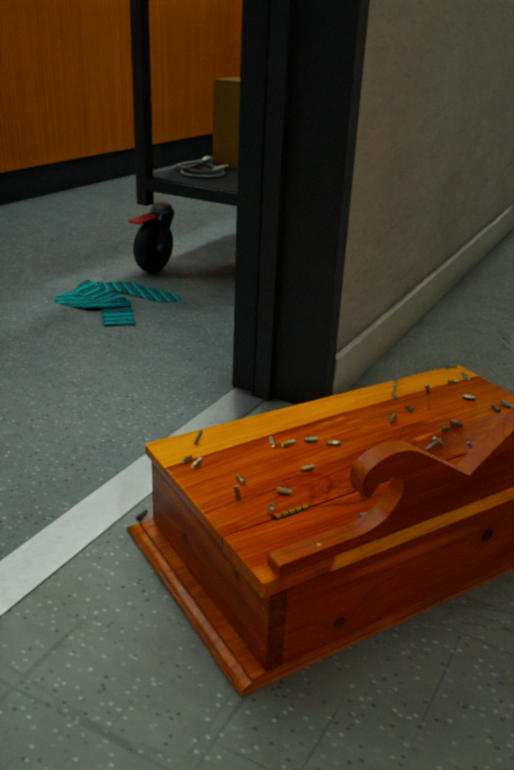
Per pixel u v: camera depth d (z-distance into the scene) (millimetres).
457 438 837
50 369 1236
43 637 707
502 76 1677
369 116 1023
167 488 785
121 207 2297
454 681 680
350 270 1112
